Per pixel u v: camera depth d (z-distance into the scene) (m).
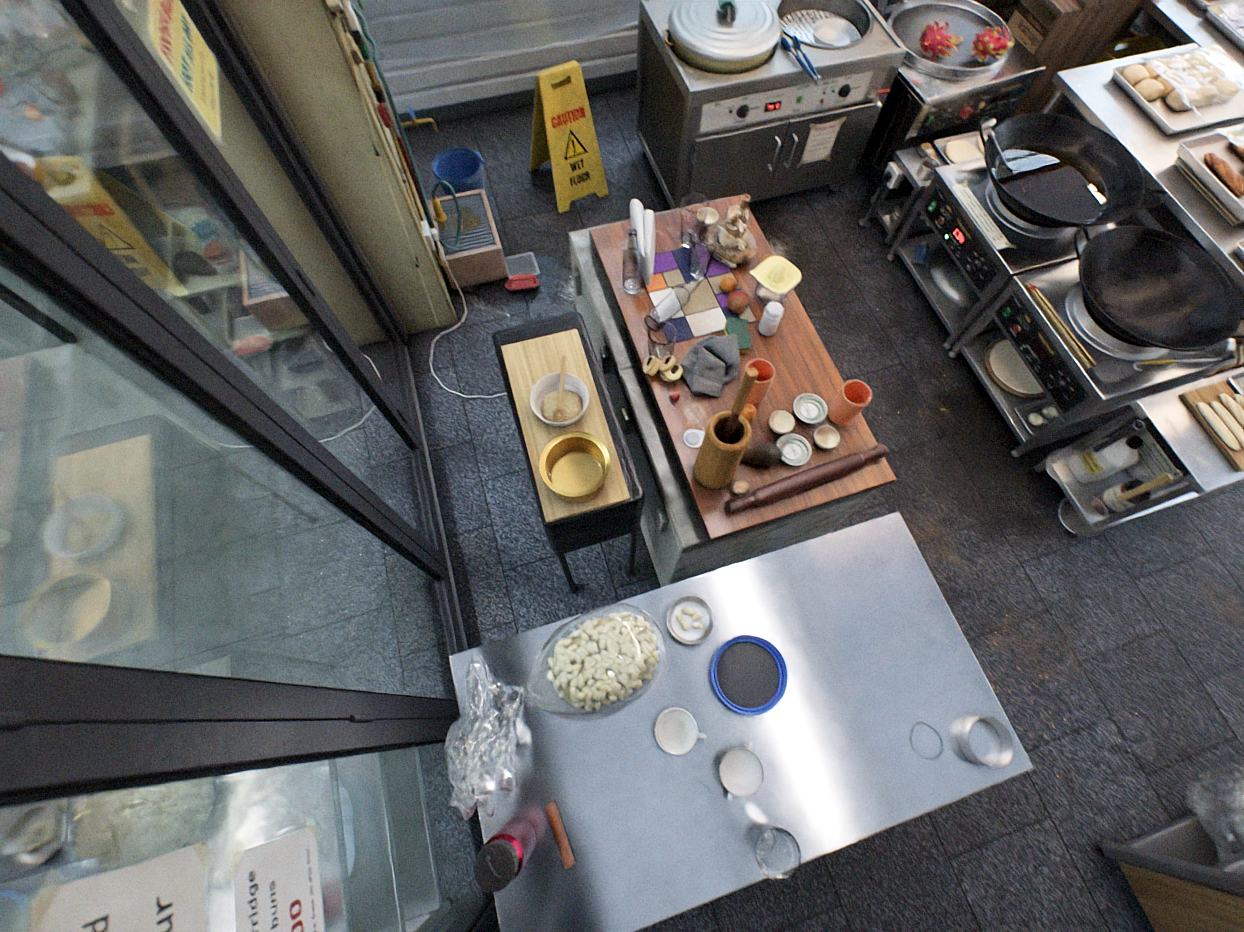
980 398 2.679
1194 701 2.174
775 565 1.508
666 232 1.942
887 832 1.983
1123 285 2.216
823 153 2.820
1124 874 1.872
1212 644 2.259
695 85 2.358
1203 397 1.979
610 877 1.232
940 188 2.532
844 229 3.074
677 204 2.844
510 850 1.035
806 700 1.380
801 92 2.500
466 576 2.297
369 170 1.973
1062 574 2.356
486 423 2.568
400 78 3.064
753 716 1.363
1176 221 2.932
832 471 1.561
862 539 1.542
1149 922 1.899
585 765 1.315
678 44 2.401
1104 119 2.416
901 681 1.402
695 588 1.480
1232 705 2.172
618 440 1.567
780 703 1.376
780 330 1.794
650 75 2.745
